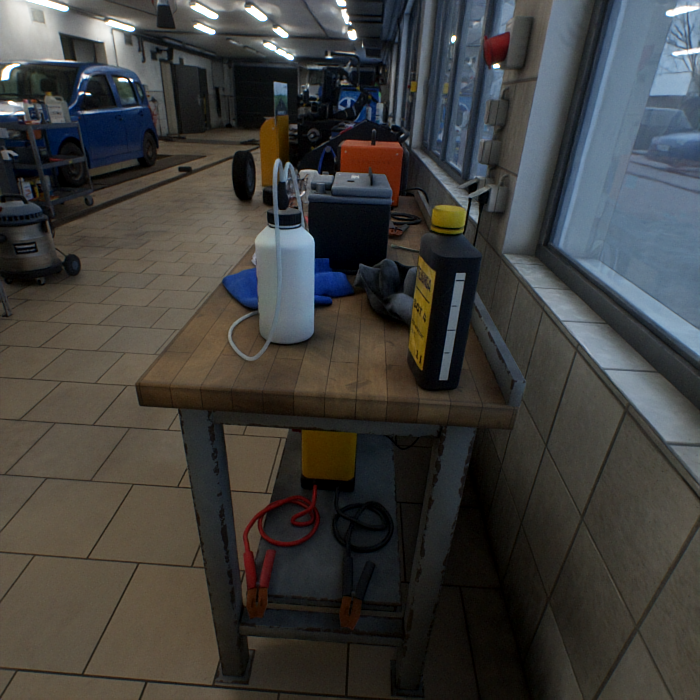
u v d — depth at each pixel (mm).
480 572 1274
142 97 7651
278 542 1059
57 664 1022
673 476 603
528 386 1135
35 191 4586
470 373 673
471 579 1254
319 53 15580
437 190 2815
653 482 643
